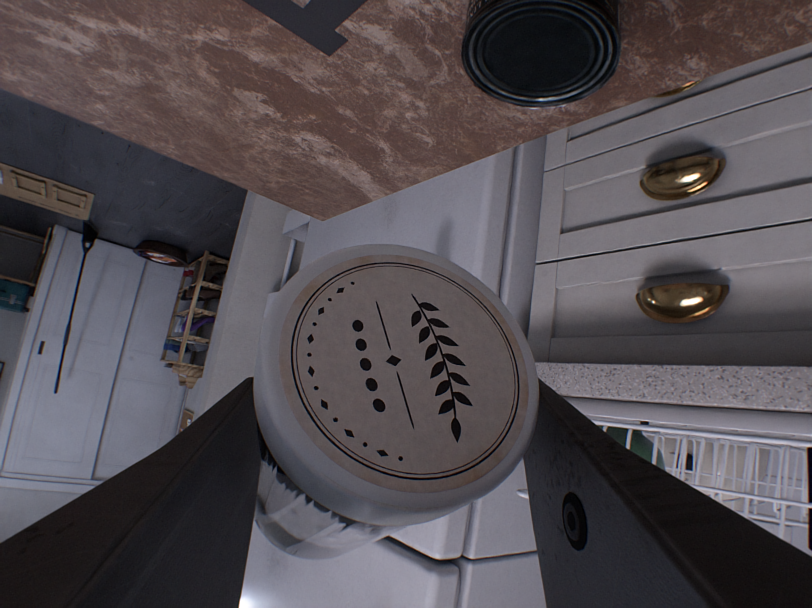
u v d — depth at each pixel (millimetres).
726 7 218
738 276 465
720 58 251
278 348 70
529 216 714
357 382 71
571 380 528
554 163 696
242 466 78
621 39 255
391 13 266
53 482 3419
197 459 62
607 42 225
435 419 72
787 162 448
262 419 71
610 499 56
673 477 57
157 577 51
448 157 417
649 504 52
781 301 427
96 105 410
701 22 231
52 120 1891
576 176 657
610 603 55
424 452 68
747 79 492
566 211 666
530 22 222
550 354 618
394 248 88
